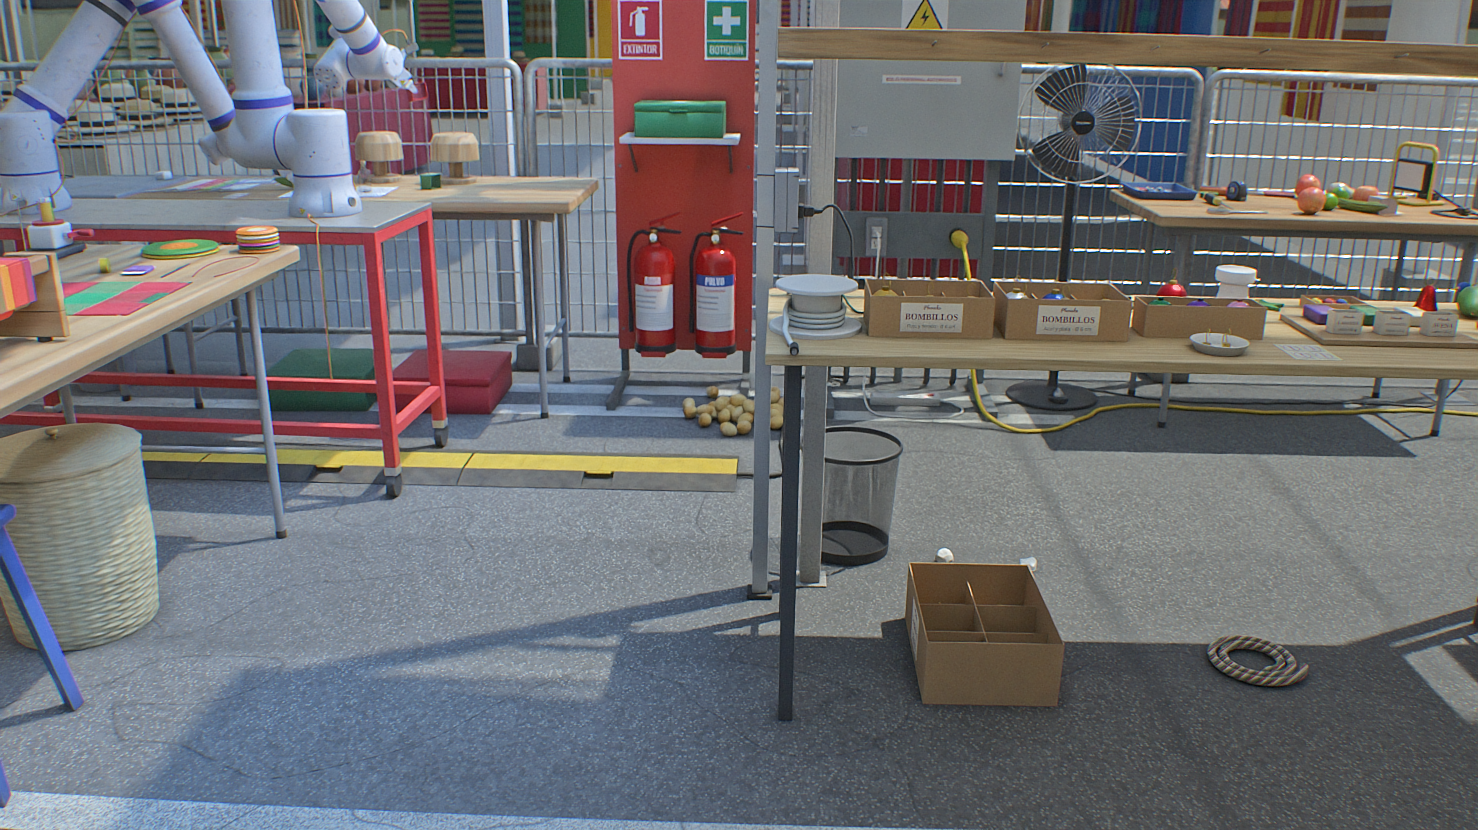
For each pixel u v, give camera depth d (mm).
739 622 2631
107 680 2353
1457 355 2023
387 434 3236
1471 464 3628
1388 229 3591
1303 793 2039
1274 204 3875
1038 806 2009
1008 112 3843
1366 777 2081
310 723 2225
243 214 3244
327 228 3058
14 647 2469
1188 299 2163
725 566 2902
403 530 3085
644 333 4186
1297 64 2298
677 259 4258
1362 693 2352
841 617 2657
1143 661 2477
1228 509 3270
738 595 2755
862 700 2329
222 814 1957
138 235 3109
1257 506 3292
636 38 4010
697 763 2123
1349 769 2105
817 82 2433
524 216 3714
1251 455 3691
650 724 2241
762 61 2353
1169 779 2081
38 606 2163
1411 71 2293
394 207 3370
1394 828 1943
